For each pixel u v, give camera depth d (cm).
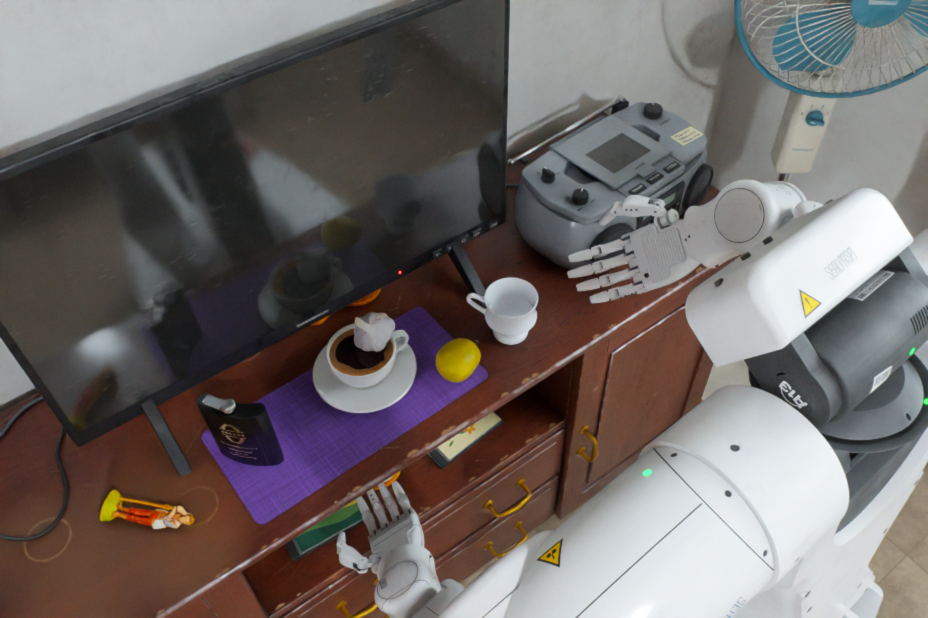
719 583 39.5
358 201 109.7
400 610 96.5
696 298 47.0
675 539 39.5
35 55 95.0
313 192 103.7
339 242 112.4
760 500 40.8
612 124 137.4
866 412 45.2
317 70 92.6
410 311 128.0
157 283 97.3
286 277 110.3
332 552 128.6
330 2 115.4
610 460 167.4
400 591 97.3
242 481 108.6
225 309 106.9
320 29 117.2
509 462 140.5
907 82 154.9
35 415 116.9
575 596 39.0
